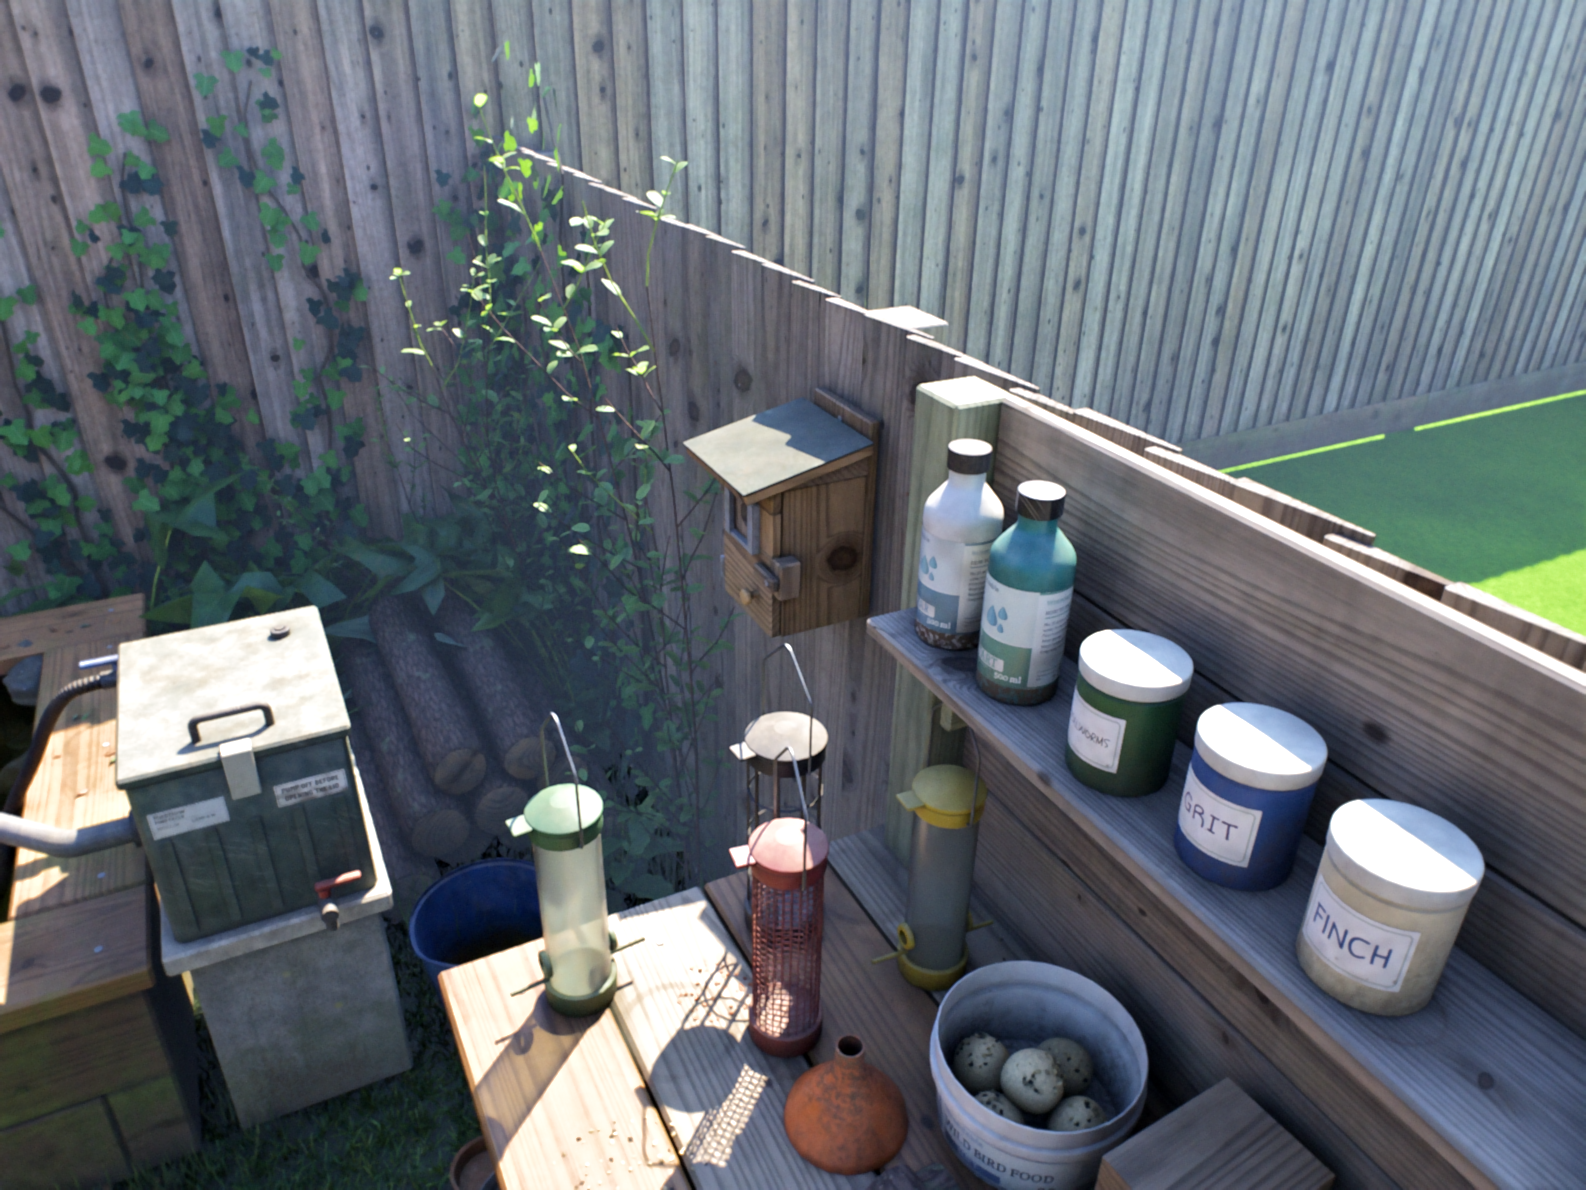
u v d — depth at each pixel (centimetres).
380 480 311.3
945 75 335.3
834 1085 99.2
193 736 163.6
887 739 157.1
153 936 177.5
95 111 246.6
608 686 278.0
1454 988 70.1
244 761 162.3
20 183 246.5
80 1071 173.9
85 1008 169.6
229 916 174.2
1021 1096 98.2
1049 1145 91.6
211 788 163.7
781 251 336.9
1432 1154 78.8
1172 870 79.1
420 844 232.9
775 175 325.3
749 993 115.5
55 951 171.6
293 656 185.4
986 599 95.0
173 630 285.7
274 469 288.0
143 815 160.8
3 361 260.0
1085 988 105.2
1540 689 65.2
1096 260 391.1
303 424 287.8
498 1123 102.0
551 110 289.4
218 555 290.3
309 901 179.5
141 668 181.6
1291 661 81.0
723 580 203.2
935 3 324.9
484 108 282.5
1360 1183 85.4
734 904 126.5
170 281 261.0
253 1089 191.8
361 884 182.6
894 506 144.2
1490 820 69.7
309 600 291.9
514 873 219.6
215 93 255.7
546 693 271.4
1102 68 358.6
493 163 280.5
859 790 169.7
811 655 176.8
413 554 274.7
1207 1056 98.2
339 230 279.6
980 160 354.3
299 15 256.6
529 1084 105.7
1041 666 94.7
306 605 292.4
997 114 348.7
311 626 194.0
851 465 141.5
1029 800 114.9
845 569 148.4
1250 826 74.7
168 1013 189.1
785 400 166.0
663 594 190.1
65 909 179.3
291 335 284.3
